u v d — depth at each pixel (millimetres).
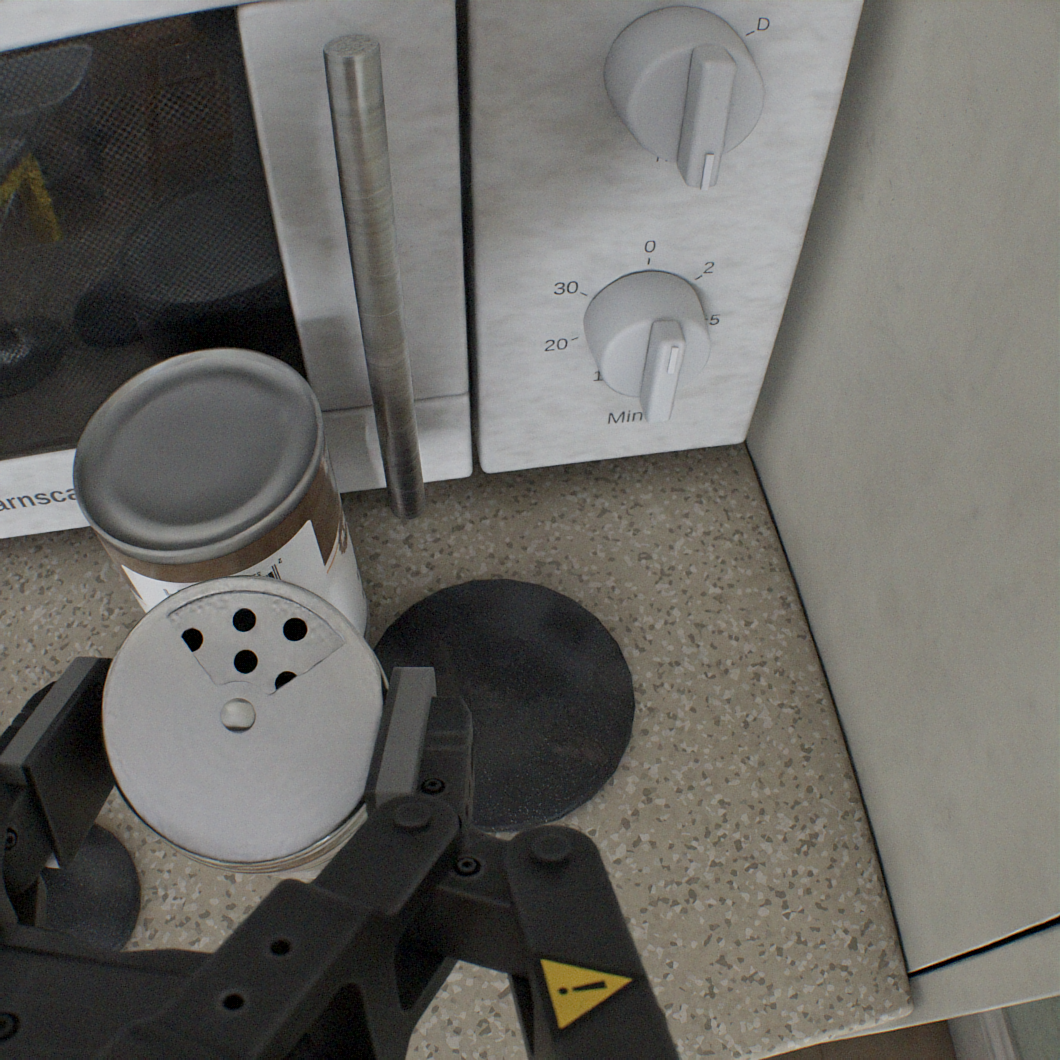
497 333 299
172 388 261
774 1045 250
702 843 292
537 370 317
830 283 292
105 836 278
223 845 136
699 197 266
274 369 266
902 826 273
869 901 279
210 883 278
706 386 339
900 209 238
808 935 272
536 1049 94
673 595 349
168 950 93
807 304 314
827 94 239
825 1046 1000
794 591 352
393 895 102
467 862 114
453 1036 253
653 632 339
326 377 301
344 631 153
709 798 302
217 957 85
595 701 315
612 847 291
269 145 226
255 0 191
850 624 308
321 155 232
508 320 295
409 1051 249
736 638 338
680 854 290
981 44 181
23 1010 80
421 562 355
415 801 119
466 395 324
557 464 364
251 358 267
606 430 351
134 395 259
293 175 235
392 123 228
